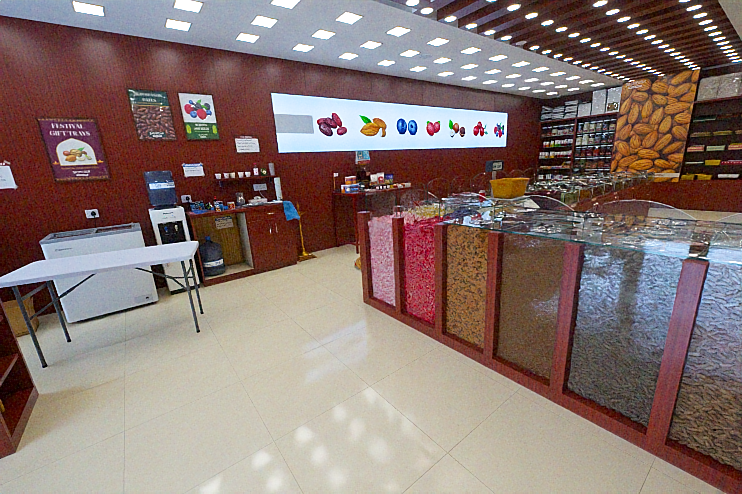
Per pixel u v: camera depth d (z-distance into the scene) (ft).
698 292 3.928
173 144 12.232
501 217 7.296
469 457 4.810
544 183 14.867
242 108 13.502
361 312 9.705
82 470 4.966
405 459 4.837
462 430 5.294
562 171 29.023
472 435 5.187
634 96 23.089
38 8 8.921
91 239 9.804
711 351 4.062
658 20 12.756
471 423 5.423
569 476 4.443
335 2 9.535
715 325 4.014
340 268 13.948
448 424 5.429
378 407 5.897
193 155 12.702
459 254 7.059
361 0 9.506
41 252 10.525
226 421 5.774
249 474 4.743
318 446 5.149
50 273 7.286
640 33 13.558
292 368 7.189
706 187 21.214
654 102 22.311
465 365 6.946
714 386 4.112
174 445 5.326
